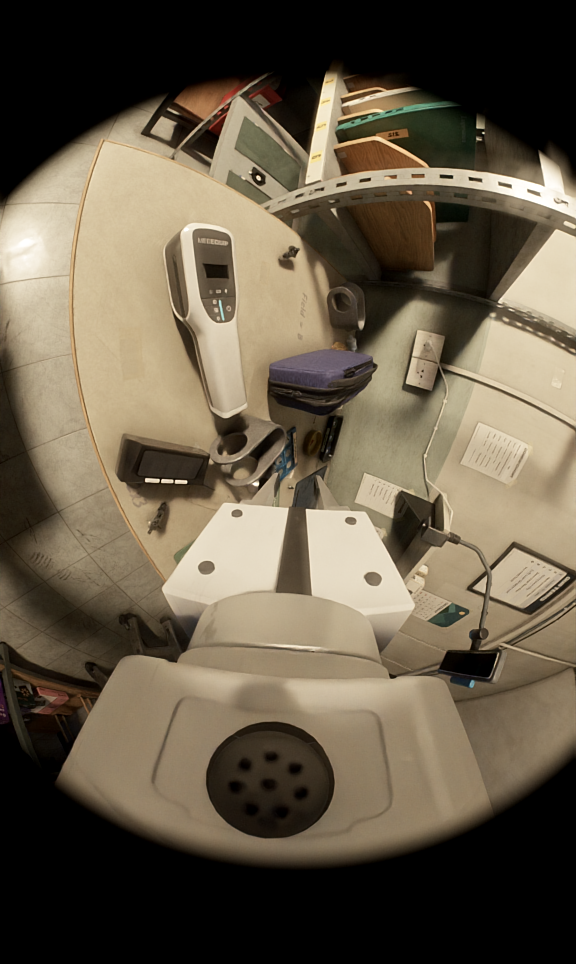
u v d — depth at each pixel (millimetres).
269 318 275
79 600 597
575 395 227
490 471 475
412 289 405
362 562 71
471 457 502
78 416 495
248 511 104
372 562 71
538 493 381
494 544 522
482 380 400
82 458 556
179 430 235
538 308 211
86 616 629
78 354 102
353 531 91
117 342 128
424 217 154
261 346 290
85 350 106
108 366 132
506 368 347
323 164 99
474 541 572
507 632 529
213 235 104
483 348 367
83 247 51
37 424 358
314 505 835
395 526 762
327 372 257
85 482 590
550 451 328
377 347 549
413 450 616
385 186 95
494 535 516
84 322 92
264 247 192
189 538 315
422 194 88
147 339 153
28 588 345
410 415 579
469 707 734
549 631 365
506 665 548
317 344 415
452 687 895
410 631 935
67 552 543
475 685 738
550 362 252
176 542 291
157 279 125
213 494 333
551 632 356
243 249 173
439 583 718
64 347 351
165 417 211
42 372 317
